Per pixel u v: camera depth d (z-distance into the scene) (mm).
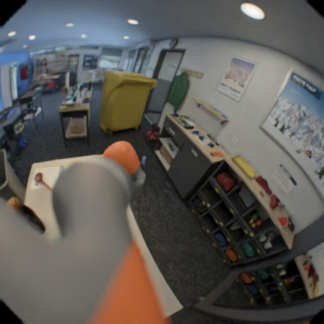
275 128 929
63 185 114
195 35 1393
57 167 727
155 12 816
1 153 373
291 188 826
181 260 1164
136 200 1594
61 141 1793
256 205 913
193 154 1468
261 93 970
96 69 4858
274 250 698
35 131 1647
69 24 809
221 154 1404
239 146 1365
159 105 3920
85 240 66
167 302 372
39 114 2060
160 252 1182
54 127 1964
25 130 1517
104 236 79
